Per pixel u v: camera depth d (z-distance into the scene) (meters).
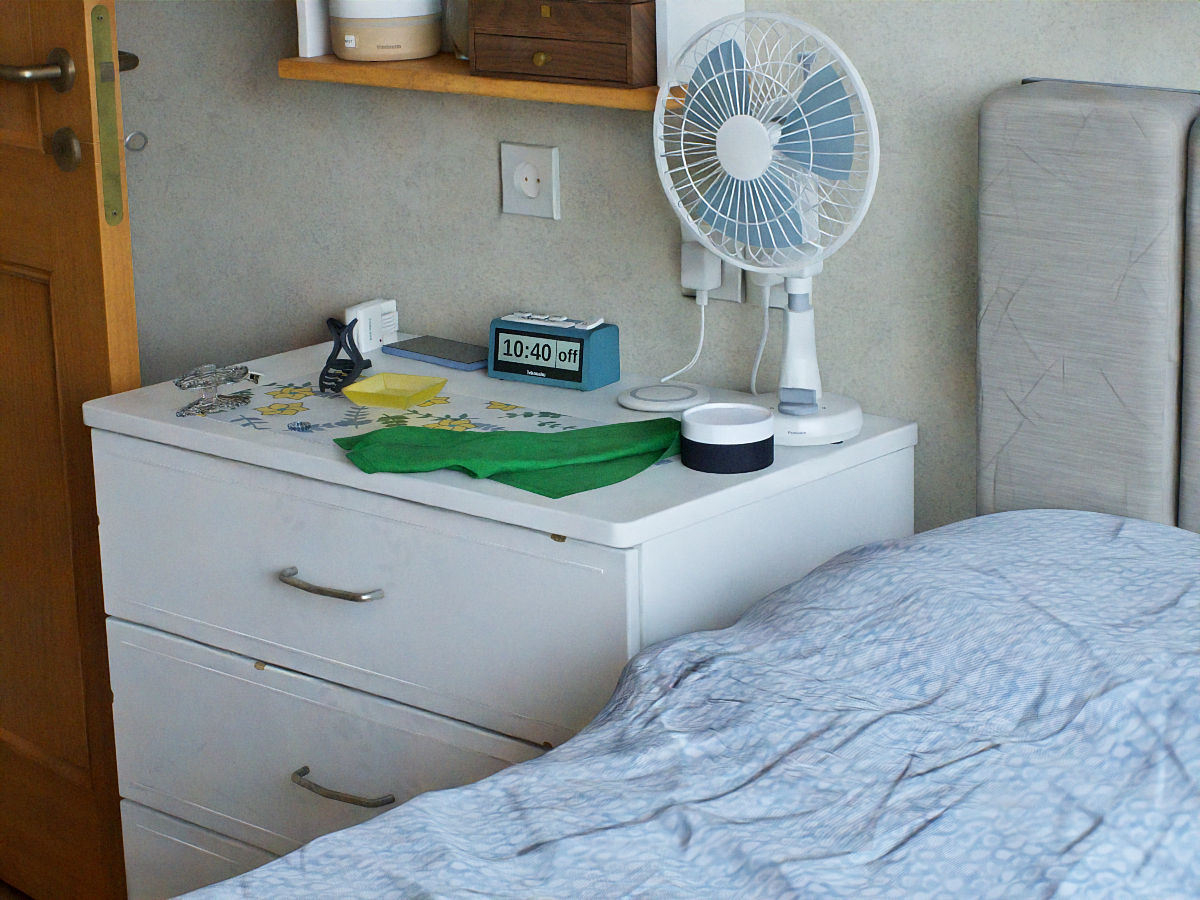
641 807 2.050
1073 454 2.525
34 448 3.277
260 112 3.363
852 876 1.919
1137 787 1.891
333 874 1.988
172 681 2.950
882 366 2.803
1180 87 2.504
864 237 2.784
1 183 3.200
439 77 2.920
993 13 2.623
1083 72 2.570
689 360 2.978
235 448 2.776
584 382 2.921
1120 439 2.485
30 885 3.494
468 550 2.592
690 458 2.607
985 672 2.028
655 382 2.964
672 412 2.832
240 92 3.381
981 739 1.979
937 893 1.882
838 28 2.750
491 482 2.585
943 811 1.935
